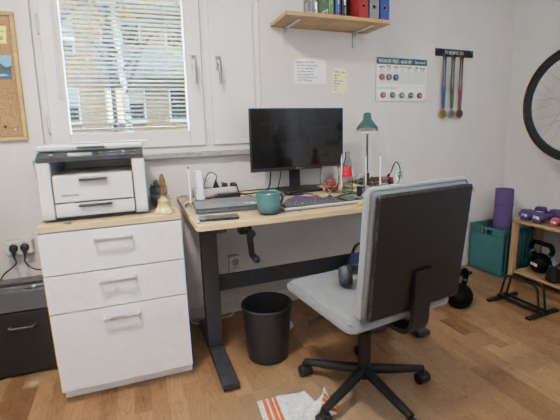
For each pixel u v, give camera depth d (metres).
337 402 1.389
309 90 2.227
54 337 1.431
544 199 2.633
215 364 1.693
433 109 2.576
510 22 2.711
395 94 2.437
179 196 2.052
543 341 1.845
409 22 2.401
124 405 1.494
